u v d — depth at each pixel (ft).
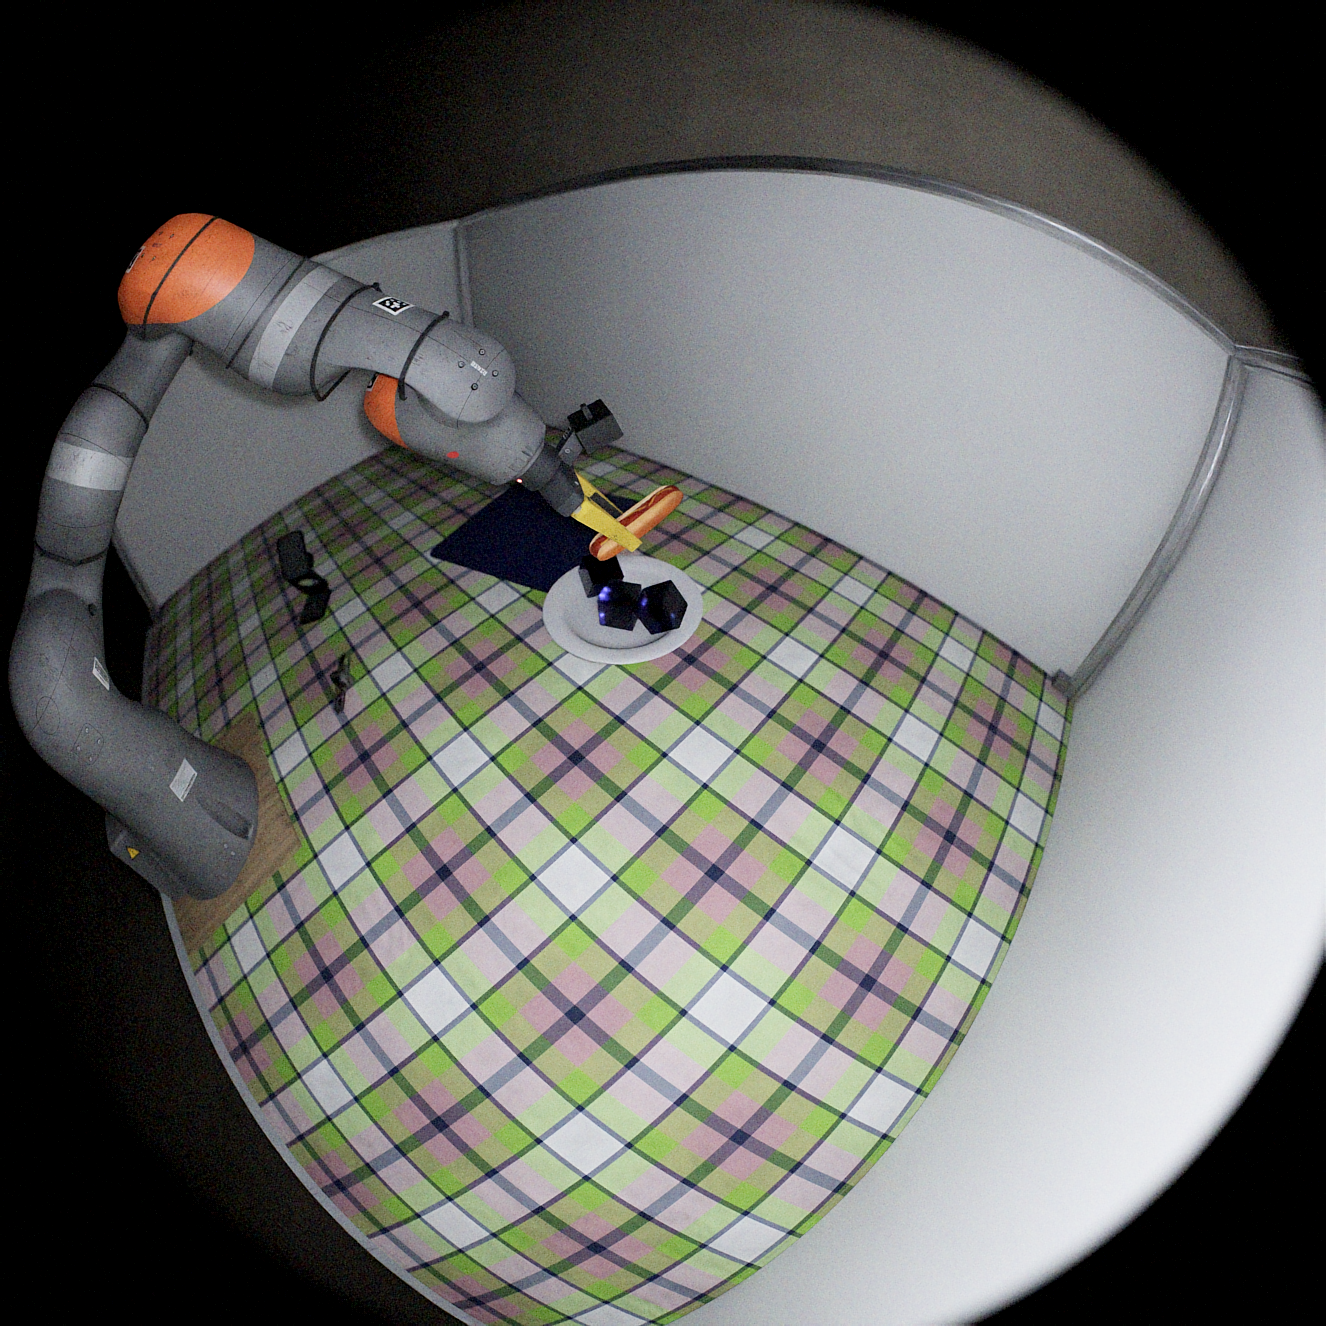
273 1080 0.794
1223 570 0.752
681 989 1.300
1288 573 0.331
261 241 0.457
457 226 2.665
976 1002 1.180
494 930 1.388
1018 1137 0.461
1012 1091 0.643
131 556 1.976
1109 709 1.543
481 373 1.121
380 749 1.801
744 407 2.641
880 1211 0.560
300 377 0.869
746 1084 1.084
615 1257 0.597
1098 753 1.476
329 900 1.358
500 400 1.229
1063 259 0.822
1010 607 2.195
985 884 1.478
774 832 1.657
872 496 2.456
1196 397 0.706
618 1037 1.188
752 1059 1.141
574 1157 0.889
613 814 1.690
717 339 2.410
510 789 1.732
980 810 1.686
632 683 2.069
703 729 1.932
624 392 3.173
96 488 0.449
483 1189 0.745
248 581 2.594
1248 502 0.546
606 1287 0.477
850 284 1.676
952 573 2.369
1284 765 0.289
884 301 1.634
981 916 1.397
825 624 2.340
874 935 1.397
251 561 2.767
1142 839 0.853
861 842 1.625
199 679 1.983
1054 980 0.876
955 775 1.797
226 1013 0.903
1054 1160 0.289
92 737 0.590
